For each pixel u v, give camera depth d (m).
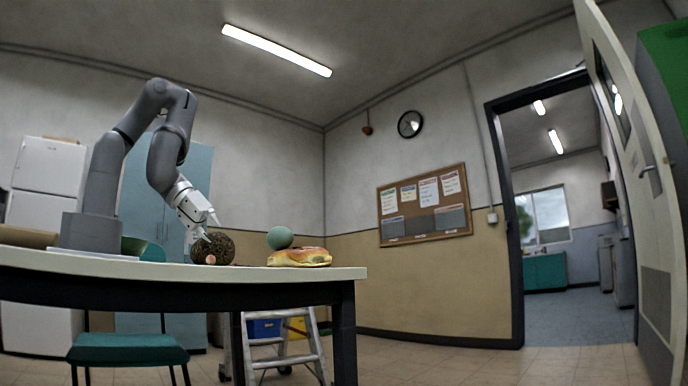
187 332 2.034
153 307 0.356
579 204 4.739
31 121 1.564
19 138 1.471
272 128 3.577
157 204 2.075
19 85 1.431
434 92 2.817
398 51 2.587
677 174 1.032
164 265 0.363
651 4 1.119
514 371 1.486
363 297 3.199
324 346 2.630
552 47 1.885
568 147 4.685
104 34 1.760
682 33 0.722
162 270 0.359
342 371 0.573
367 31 2.319
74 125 1.909
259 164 3.364
